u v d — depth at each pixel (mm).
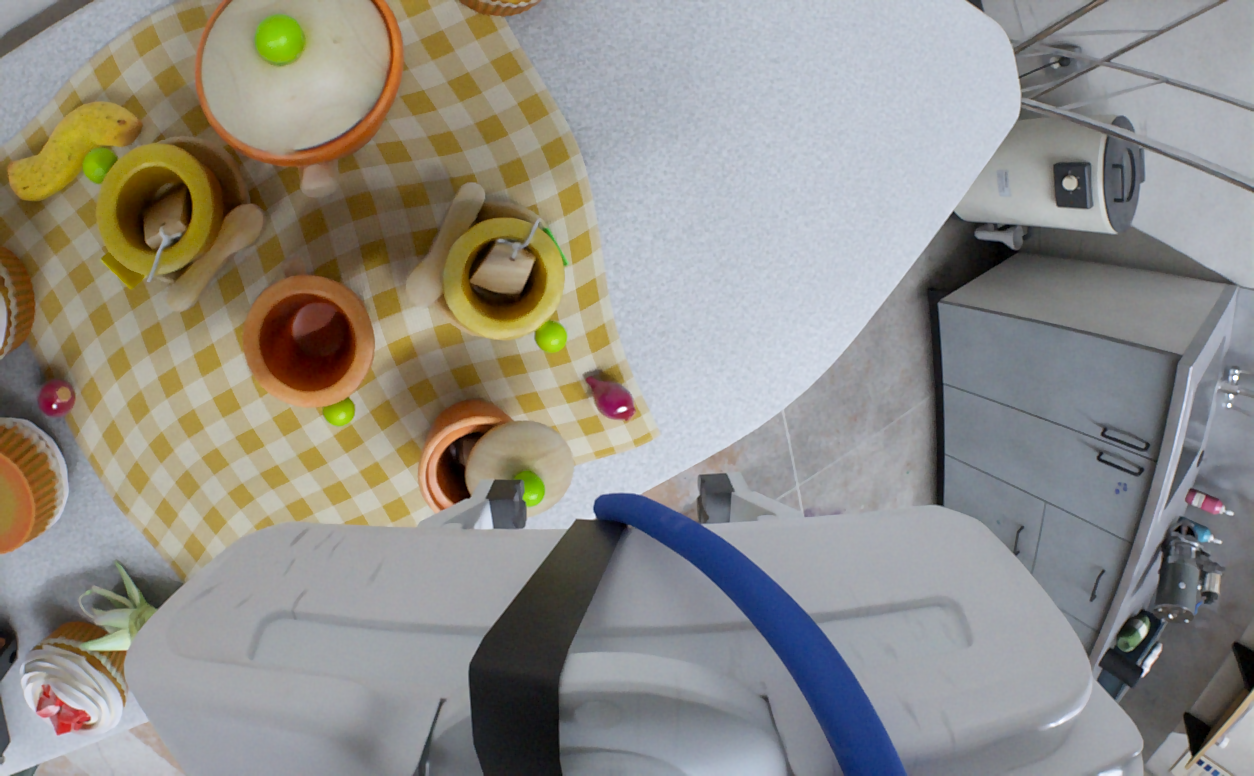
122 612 196
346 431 244
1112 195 942
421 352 248
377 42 140
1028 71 1248
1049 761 61
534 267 228
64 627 196
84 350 181
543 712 63
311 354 218
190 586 89
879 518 121
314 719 57
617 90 245
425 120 217
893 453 1768
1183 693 1345
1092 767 57
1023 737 59
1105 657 1253
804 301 325
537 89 230
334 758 58
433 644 90
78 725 176
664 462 320
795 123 286
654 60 246
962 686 68
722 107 267
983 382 1445
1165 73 866
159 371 200
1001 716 61
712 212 284
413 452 261
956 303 1445
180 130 175
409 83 209
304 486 243
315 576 104
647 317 288
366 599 98
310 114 136
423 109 215
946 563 101
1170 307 976
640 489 321
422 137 219
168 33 157
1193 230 986
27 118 141
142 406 200
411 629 93
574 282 266
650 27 240
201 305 200
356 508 257
